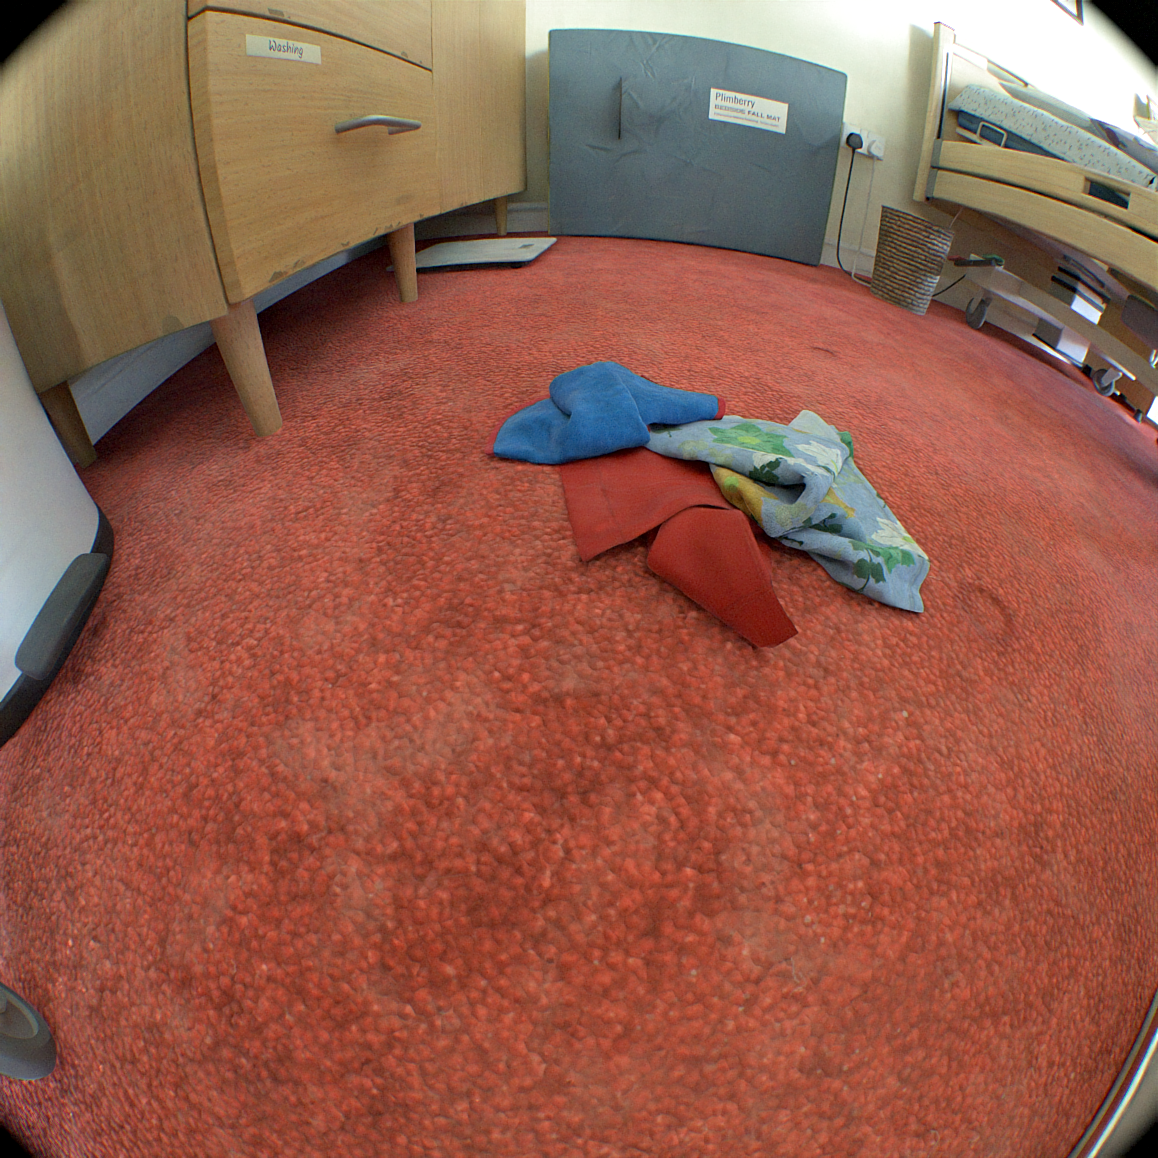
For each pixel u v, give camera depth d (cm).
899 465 34.2
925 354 59.4
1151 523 35.1
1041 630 22.8
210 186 15.9
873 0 38.3
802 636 22.8
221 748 17.9
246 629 22.5
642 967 13.4
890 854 15.3
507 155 78.3
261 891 14.0
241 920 13.1
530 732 19.5
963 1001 10.3
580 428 30.0
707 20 59.6
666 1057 11.0
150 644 21.4
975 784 16.8
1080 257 57.0
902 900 13.9
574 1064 10.9
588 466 30.9
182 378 51.7
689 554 23.0
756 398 39.9
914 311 82.9
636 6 58.5
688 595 23.5
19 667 14.6
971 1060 8.2
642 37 59.0
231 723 18.8
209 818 15.6
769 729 19.5
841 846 15.9
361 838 16.1
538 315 54.3
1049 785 15.9
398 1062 10.5
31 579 16.7
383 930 13.8
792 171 82.6
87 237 15.0
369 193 33.2
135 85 7.6
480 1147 8.4
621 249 92.4
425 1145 8.2
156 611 23.0
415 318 55.8
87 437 36.0
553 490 29.9
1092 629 22.7
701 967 13.3
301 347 52.1
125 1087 5.6
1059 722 18.2
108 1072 5.7
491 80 55.2
